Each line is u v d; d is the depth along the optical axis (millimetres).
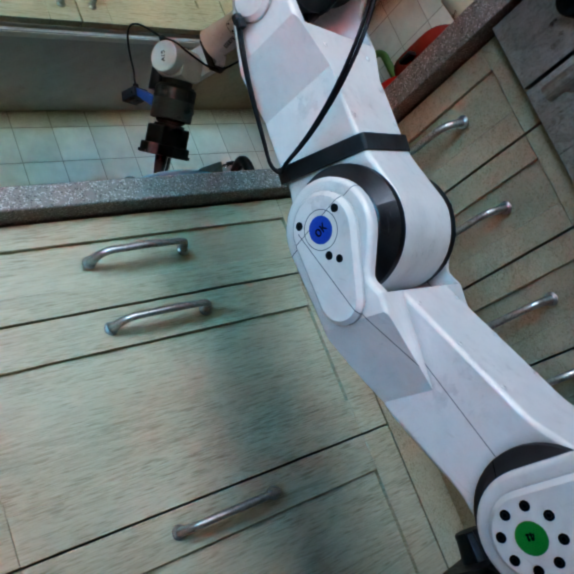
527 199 1033
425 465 1227
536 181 1017
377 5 1929
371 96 825
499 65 1026
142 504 945
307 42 781
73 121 1845
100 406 978
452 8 1233
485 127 1069
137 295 1071
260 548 1015
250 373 1128
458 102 1100
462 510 1210
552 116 947
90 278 1051
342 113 774
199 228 1189
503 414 676
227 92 2063
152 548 928
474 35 1010
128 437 981
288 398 1146
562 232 994
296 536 1052
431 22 1800
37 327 970
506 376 706
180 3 1761
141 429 995
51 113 1820
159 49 1464
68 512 892
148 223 1135
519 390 696
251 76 825
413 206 751
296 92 811
